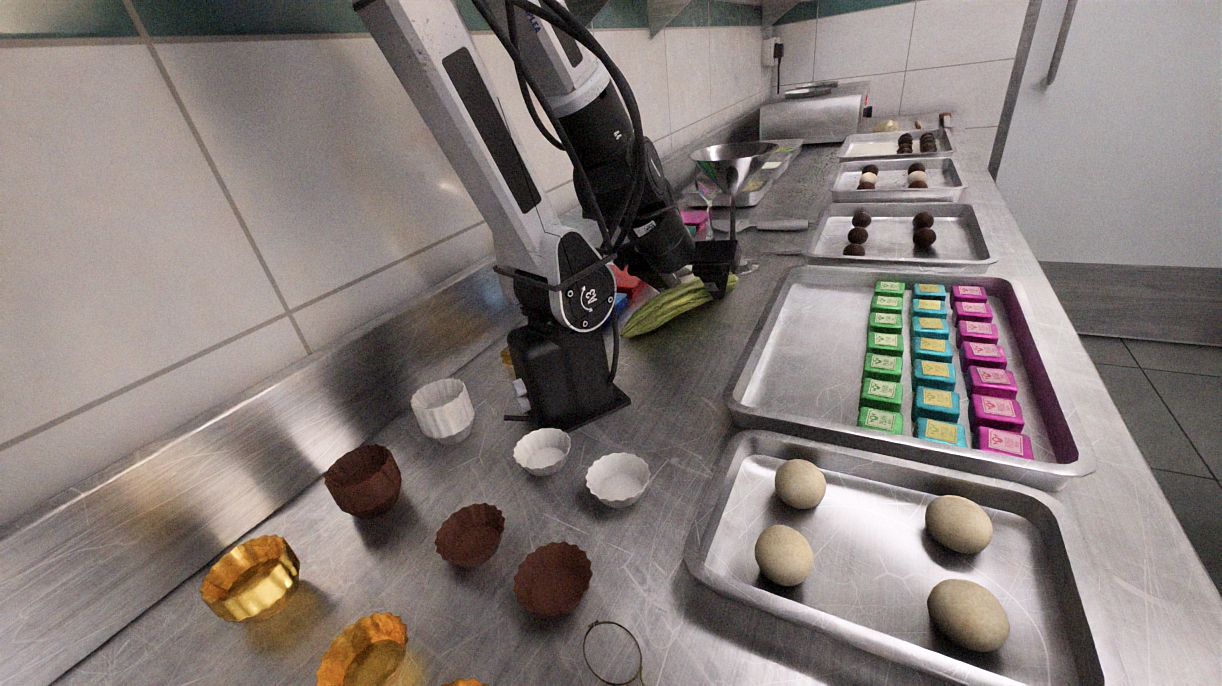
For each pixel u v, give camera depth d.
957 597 0.239
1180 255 1.619
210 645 0.305
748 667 0.253
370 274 0.472
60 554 0.292
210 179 0.350
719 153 0.690
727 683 0.248
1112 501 0.307
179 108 0.330
